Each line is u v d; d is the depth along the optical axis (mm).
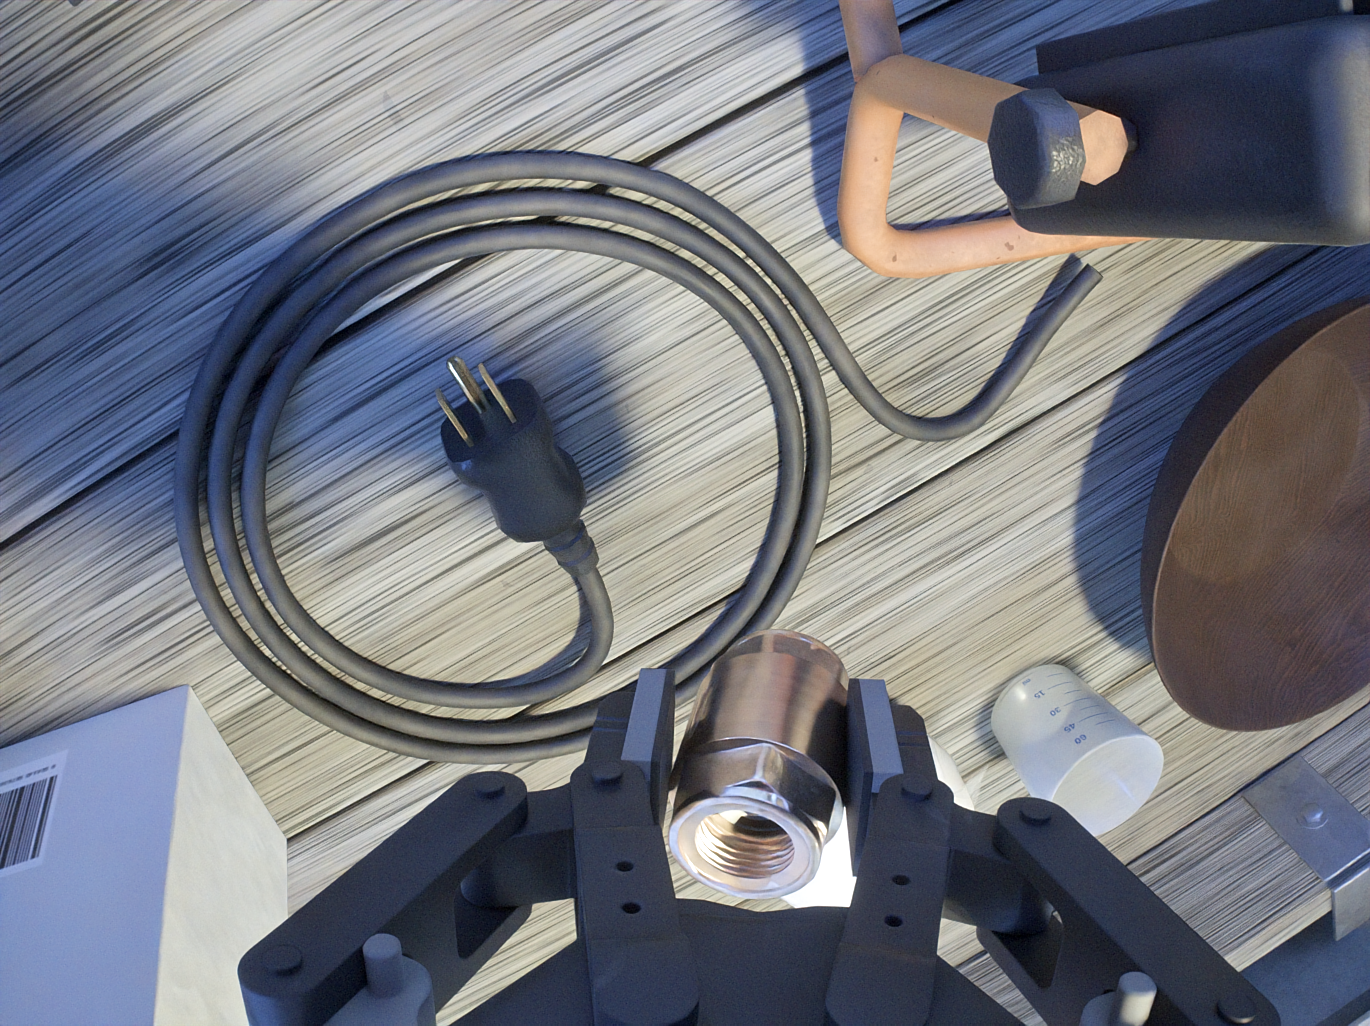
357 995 142
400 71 269
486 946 171
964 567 393
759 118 300
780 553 360
